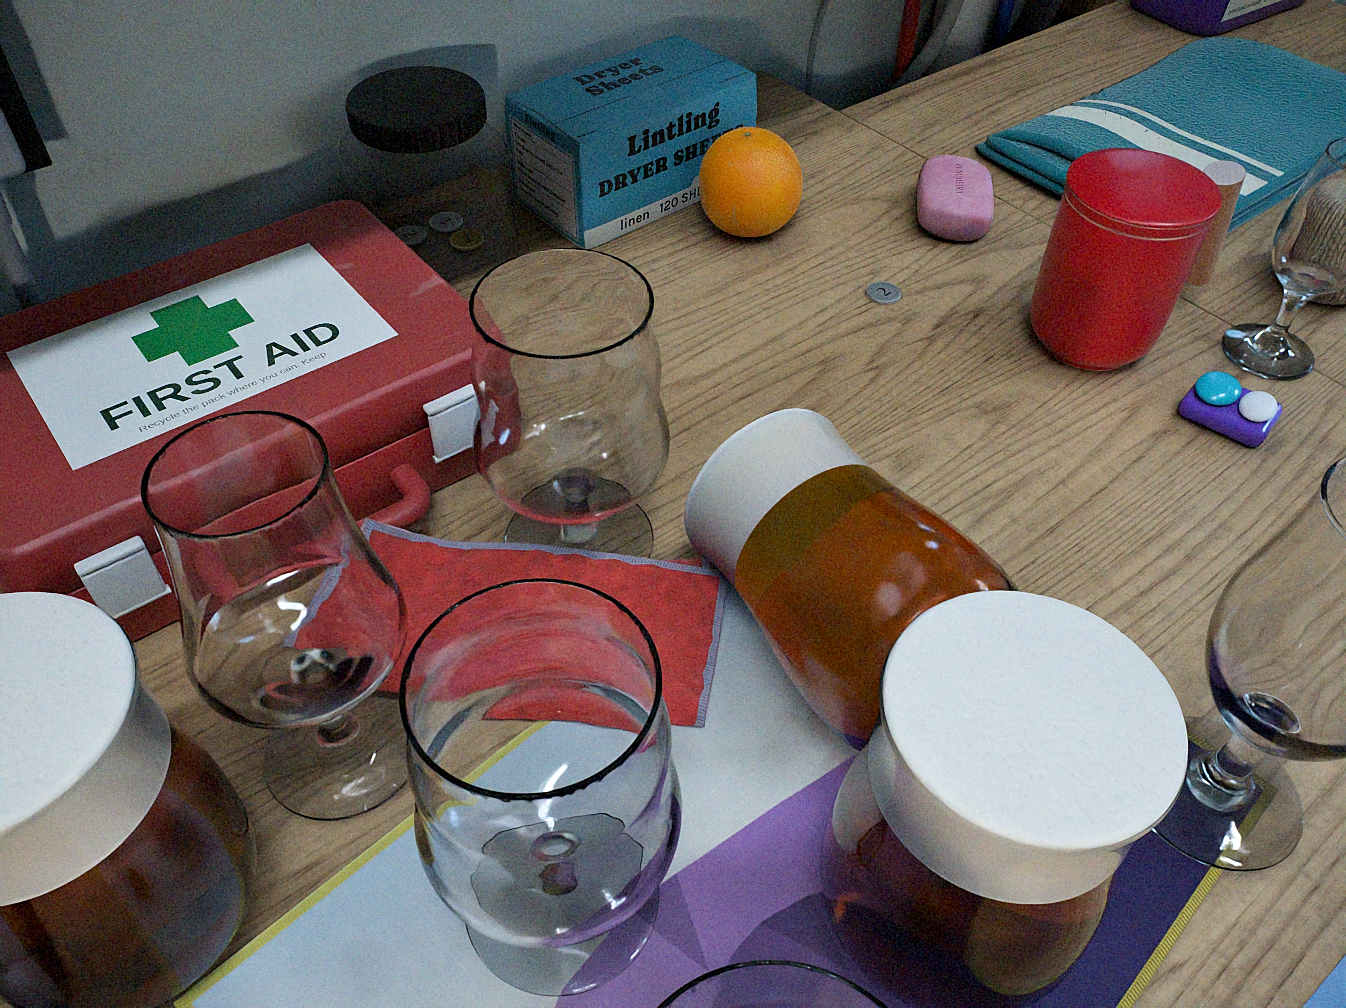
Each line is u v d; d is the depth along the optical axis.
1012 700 0.332
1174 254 0.619
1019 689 0.335
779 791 0.486
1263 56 0.946
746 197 0.749
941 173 0.804
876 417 0.663
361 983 0.426
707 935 0.441
